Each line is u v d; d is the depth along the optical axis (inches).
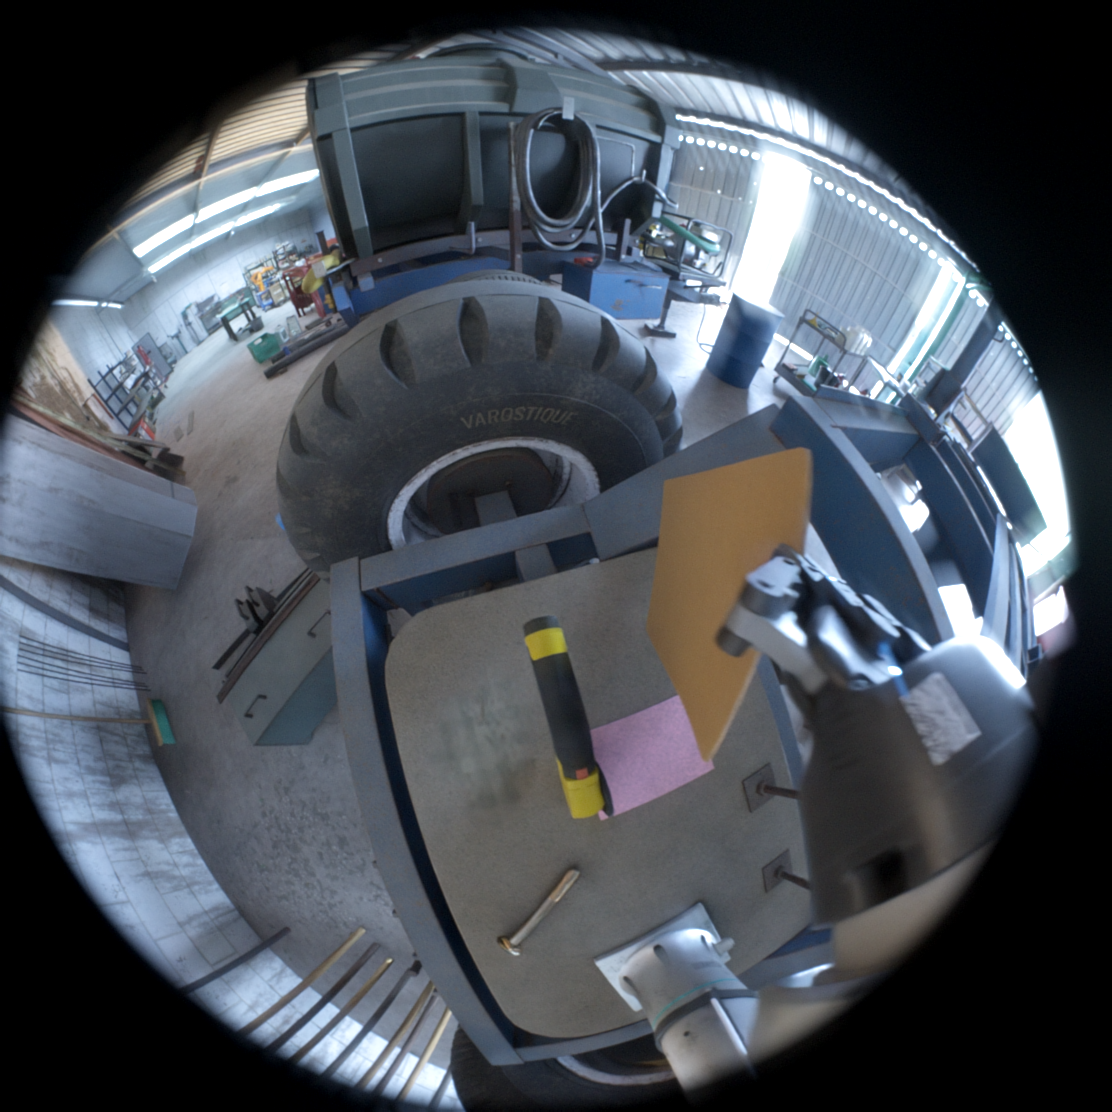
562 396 18.36
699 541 10.99
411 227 30.86
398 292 40.48
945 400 10.07
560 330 14.74
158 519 40.93
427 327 13.06
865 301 59.84
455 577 23.29
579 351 15.90
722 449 17.07
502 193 27.71
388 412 16.01
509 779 14.02
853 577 11.51
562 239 40.13
